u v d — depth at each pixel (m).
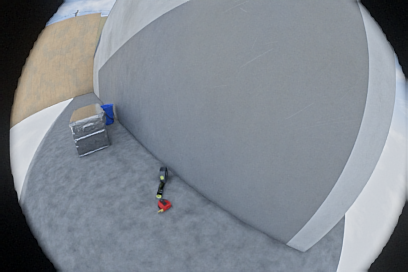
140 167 0.975
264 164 0.485
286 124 0.394
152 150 1.122
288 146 0.408
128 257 0.377
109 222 0.510
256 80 0.415
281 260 0.414
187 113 0.683
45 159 0.716
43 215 0.269
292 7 0.230
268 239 0.536
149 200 0.717
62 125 1.588
